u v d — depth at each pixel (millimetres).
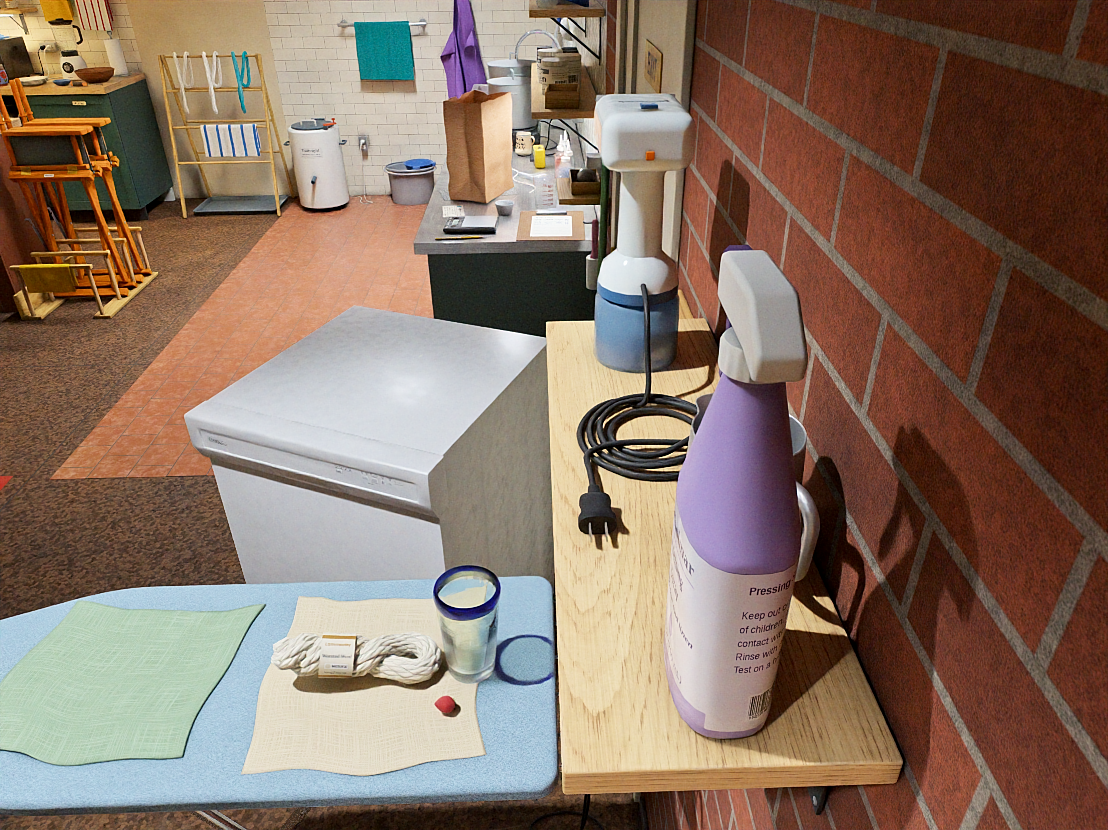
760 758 464
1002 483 364
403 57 5702
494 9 5640
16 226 4359
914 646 455
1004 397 361
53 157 4165
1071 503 316
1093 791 307
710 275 975
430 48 5759
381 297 4520
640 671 519
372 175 6216
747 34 780
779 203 690
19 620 1217
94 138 4285
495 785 976
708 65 959
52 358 3909
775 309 358
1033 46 334
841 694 502
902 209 457
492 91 3652
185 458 3149
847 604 555
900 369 464
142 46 5695
